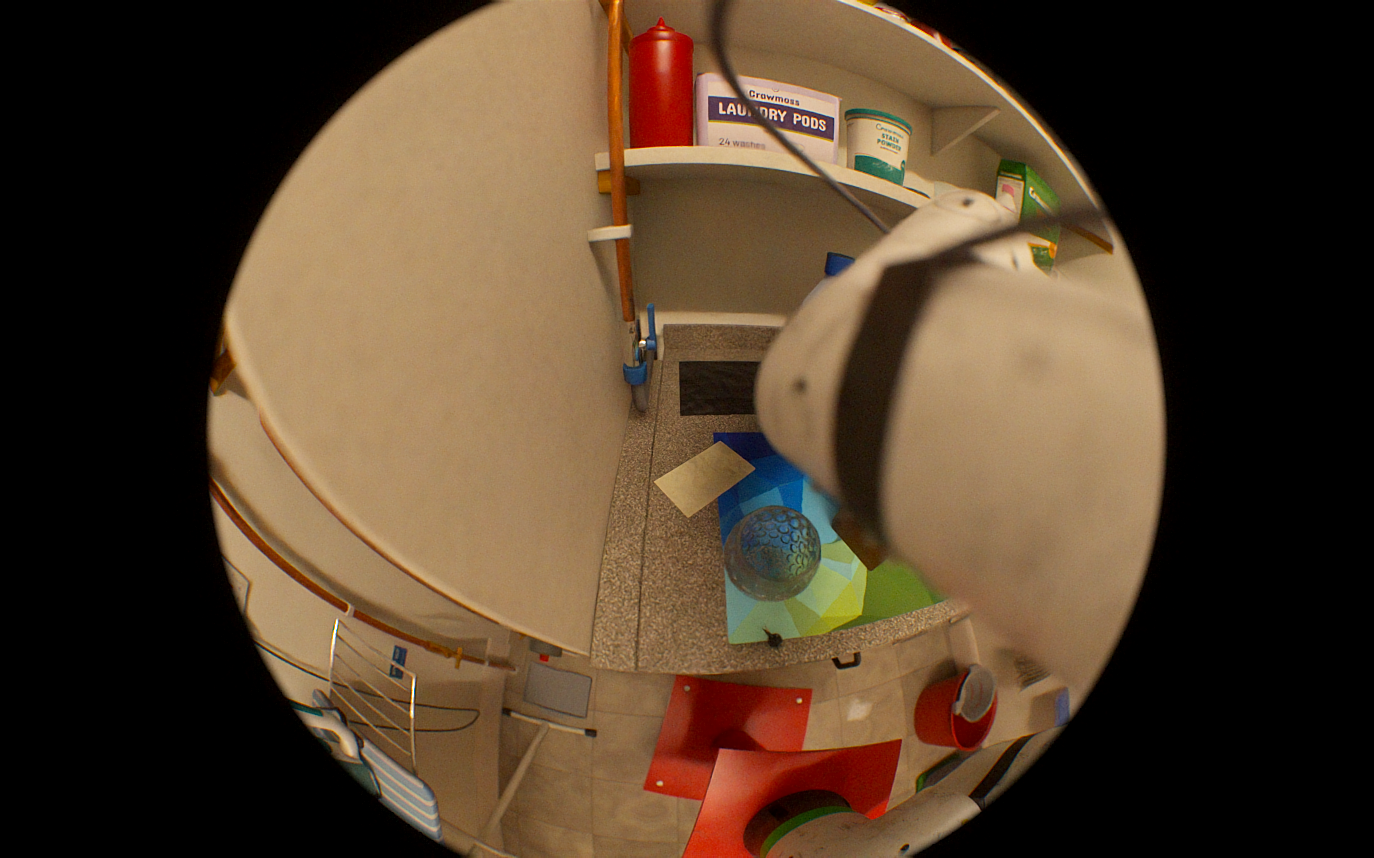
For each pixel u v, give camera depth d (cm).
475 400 12.2
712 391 55.6
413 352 7.9
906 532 5.8
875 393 6.4
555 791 45.4
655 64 14.6
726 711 75.1
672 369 61.4
